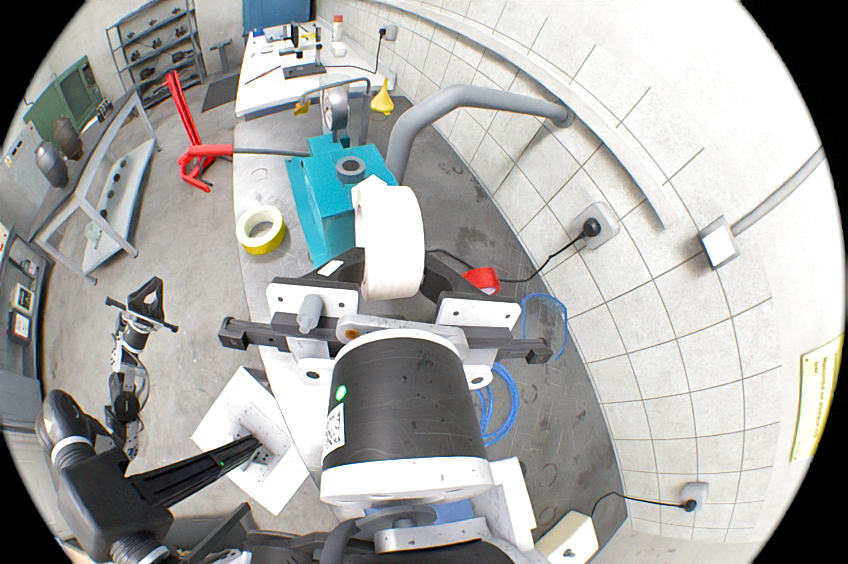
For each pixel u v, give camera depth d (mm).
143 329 269
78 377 598
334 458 56
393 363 75
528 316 610
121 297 998
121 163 1081
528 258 685
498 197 730
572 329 627
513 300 125
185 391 988
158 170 1429
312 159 379
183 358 1053
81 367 646
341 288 108
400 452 52
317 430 411
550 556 297
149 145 1288
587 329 576
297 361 95
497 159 667
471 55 536
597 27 213
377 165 401
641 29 138
